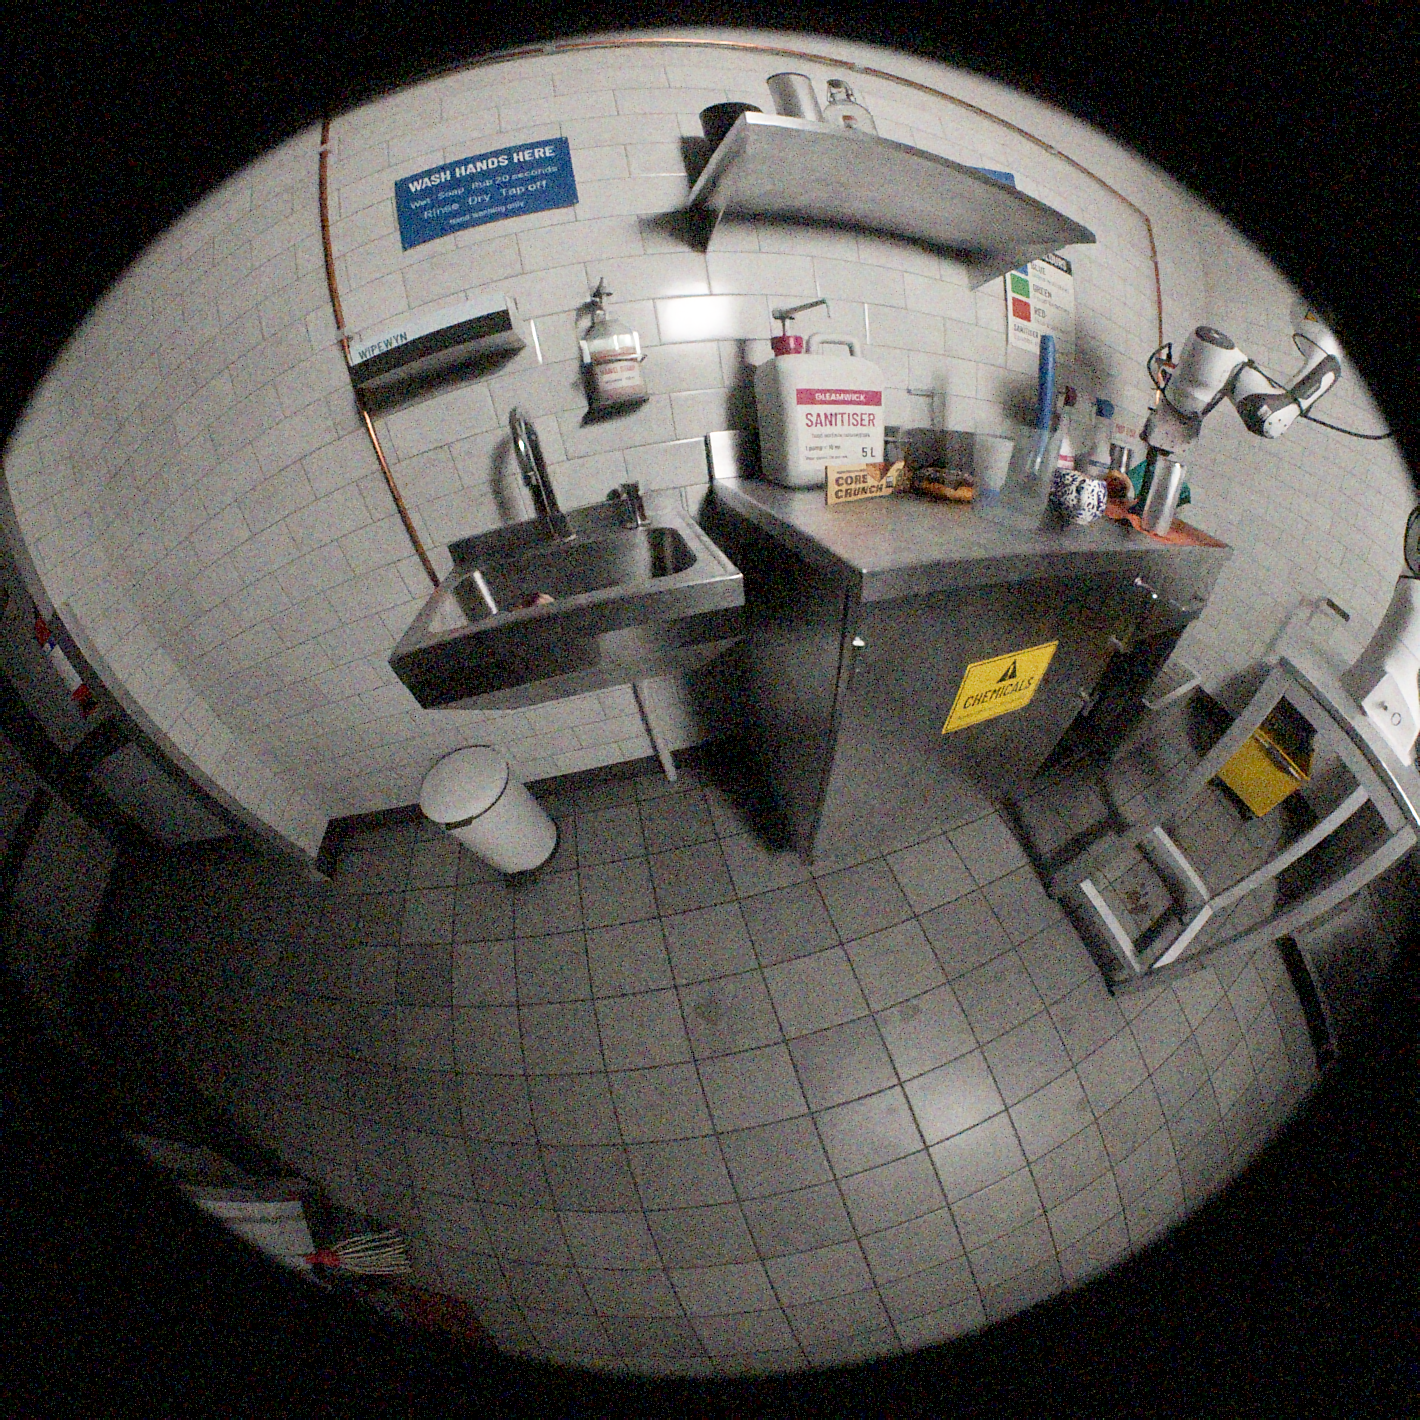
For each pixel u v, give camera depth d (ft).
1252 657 2.589
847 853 2.791
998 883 2.861
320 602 2.214
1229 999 1.058
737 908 3.128
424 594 2.448
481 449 1.917
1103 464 1.954
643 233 1.149
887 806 2.367
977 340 1.766
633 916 3.156
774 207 1.003
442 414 1.693
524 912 3.227
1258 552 2.074
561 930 3.085
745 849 3.549
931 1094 1.684
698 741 4.124
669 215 1.071
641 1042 2.320
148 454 0.829
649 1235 0.989
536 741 3.650
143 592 1.418
